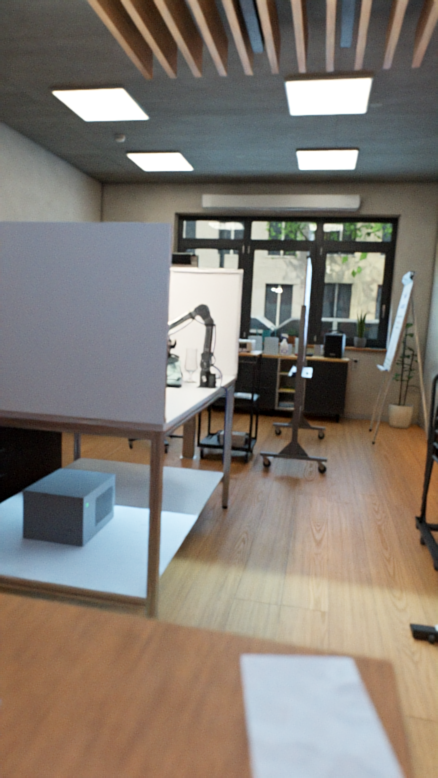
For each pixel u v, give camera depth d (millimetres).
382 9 2842
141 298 1719
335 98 3941
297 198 6405
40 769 574
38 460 3322
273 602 2302
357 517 3351
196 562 2638
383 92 3864
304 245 6778
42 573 2005
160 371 1738
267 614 2207
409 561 2764
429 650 2016
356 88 3755
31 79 3934
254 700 692
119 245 1712
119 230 1705
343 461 4673
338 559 2748
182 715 661
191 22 2861
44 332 1805
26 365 1834
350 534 3078
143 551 2230
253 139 5025
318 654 795
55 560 2113
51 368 1817
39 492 2253
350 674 752
